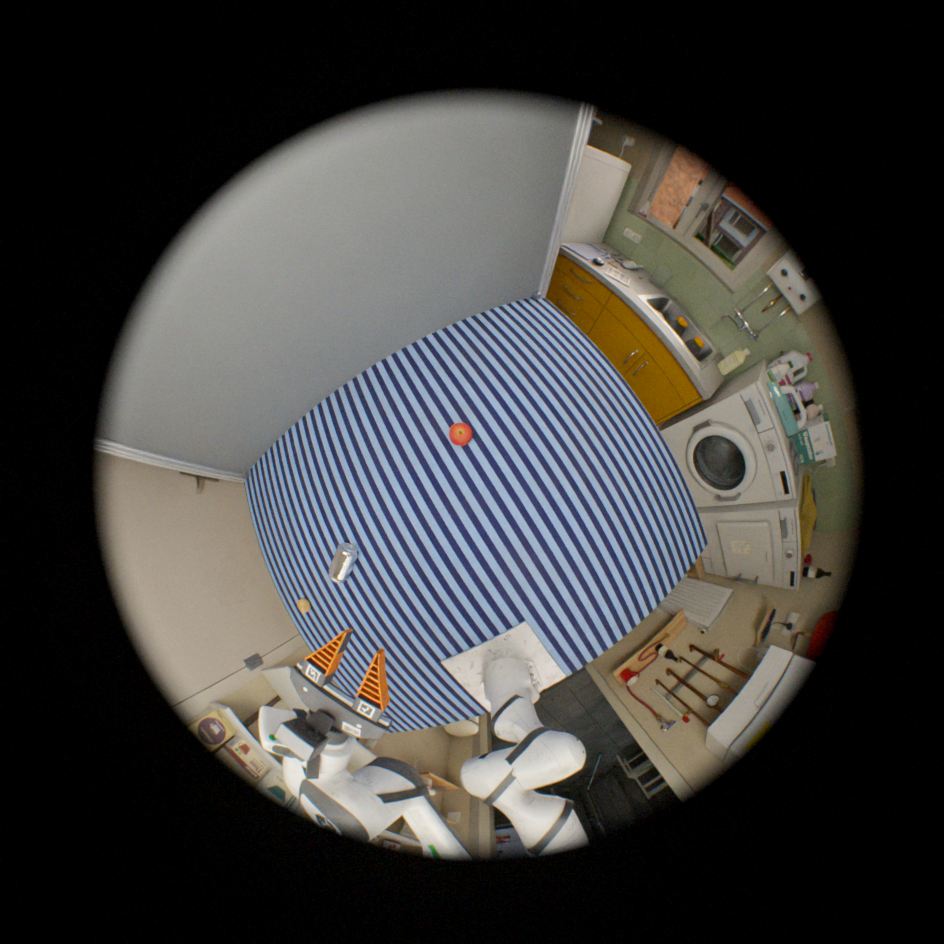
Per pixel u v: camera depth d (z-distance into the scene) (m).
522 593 0.533
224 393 0.307
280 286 0.227
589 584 0.532
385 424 0.615
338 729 0.097
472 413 0.617
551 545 0.554
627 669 0.748
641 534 0.552
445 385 0.634
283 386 0.466
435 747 0.667
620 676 0.742
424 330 0.641
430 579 0.542
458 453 0.598
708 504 0.860
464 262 0.447
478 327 0.675
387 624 0.516
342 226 0.195
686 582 1.041
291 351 0.396
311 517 0.569
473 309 0.655
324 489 0.584
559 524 0.563
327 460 0.599
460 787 0.358
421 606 0.528
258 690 0.256
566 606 0.523
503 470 0.589
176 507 0.301
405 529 0.564
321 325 0.397
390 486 0.584
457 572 0.545
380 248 0.297
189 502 0.382
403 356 0.657
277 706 0.269
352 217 0.186
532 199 0.271
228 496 0.642
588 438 0.603
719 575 0.836
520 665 0.461
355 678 0.472
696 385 0.656
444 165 0.136
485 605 0.529
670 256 0.545
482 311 0.685
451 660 0.489
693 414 0.776
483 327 0.674
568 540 0.555
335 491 0.583
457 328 0.675
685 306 0.718
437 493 0.580
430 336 0.670
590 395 0.627
